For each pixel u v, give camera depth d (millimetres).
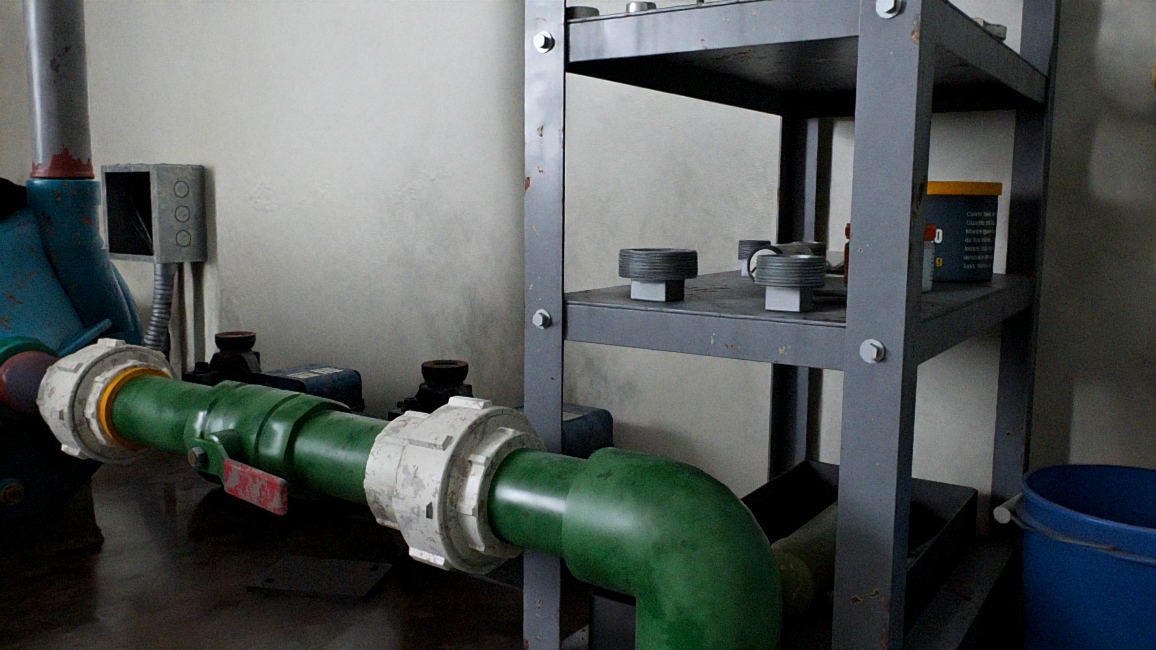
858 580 578
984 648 1003
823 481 1099
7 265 1010
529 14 676
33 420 1008
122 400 824
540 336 698
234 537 1310
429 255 1478
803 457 1137
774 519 1039
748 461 1200
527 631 734
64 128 1037
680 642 506
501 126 1373
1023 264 979
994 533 1021
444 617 1065
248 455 709
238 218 1740
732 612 500
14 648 983
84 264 1063
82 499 1277
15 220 1033
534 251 694
